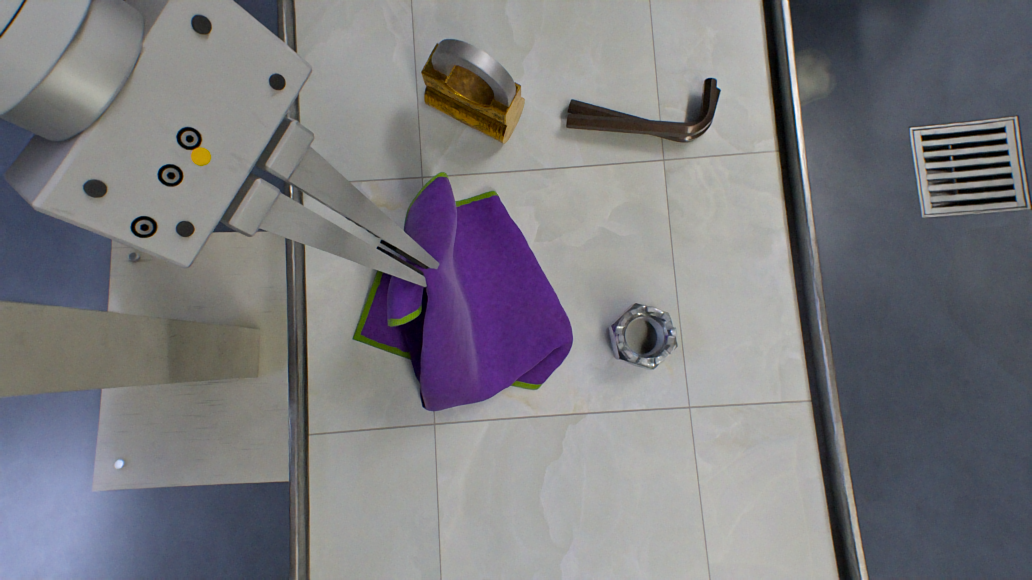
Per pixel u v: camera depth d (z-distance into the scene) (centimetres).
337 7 52.7
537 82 51.8
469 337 43.1
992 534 124.3
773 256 49.9
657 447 48.1
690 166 50.8
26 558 124.8
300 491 46.5
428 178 50.8
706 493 47.7
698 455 48.0
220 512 125.3
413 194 50.7
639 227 50.2
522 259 48.8
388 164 51.0
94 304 130.6
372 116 51.5
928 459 125.9
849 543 46.0
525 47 52.2
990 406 127.2
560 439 48.2
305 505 47.4
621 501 47.6
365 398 48.7
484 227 49.8
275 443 125.7
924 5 137.5
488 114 47.0
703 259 49.9
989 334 128.9
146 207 22.4
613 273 49.8
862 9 137.5
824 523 47.4
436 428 48.3
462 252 49.1
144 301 129.3
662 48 52.1
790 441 48.1
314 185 27.4
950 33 136.7
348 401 48.6
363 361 49.0
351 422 48.4
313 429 48.4
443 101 48.5
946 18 137.1
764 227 50.2
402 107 51.6
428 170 50.9
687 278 49.7
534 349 47.4
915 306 129.6
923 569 123.5
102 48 19.7
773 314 49.3
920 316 129.4
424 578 47.0
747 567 47.0
